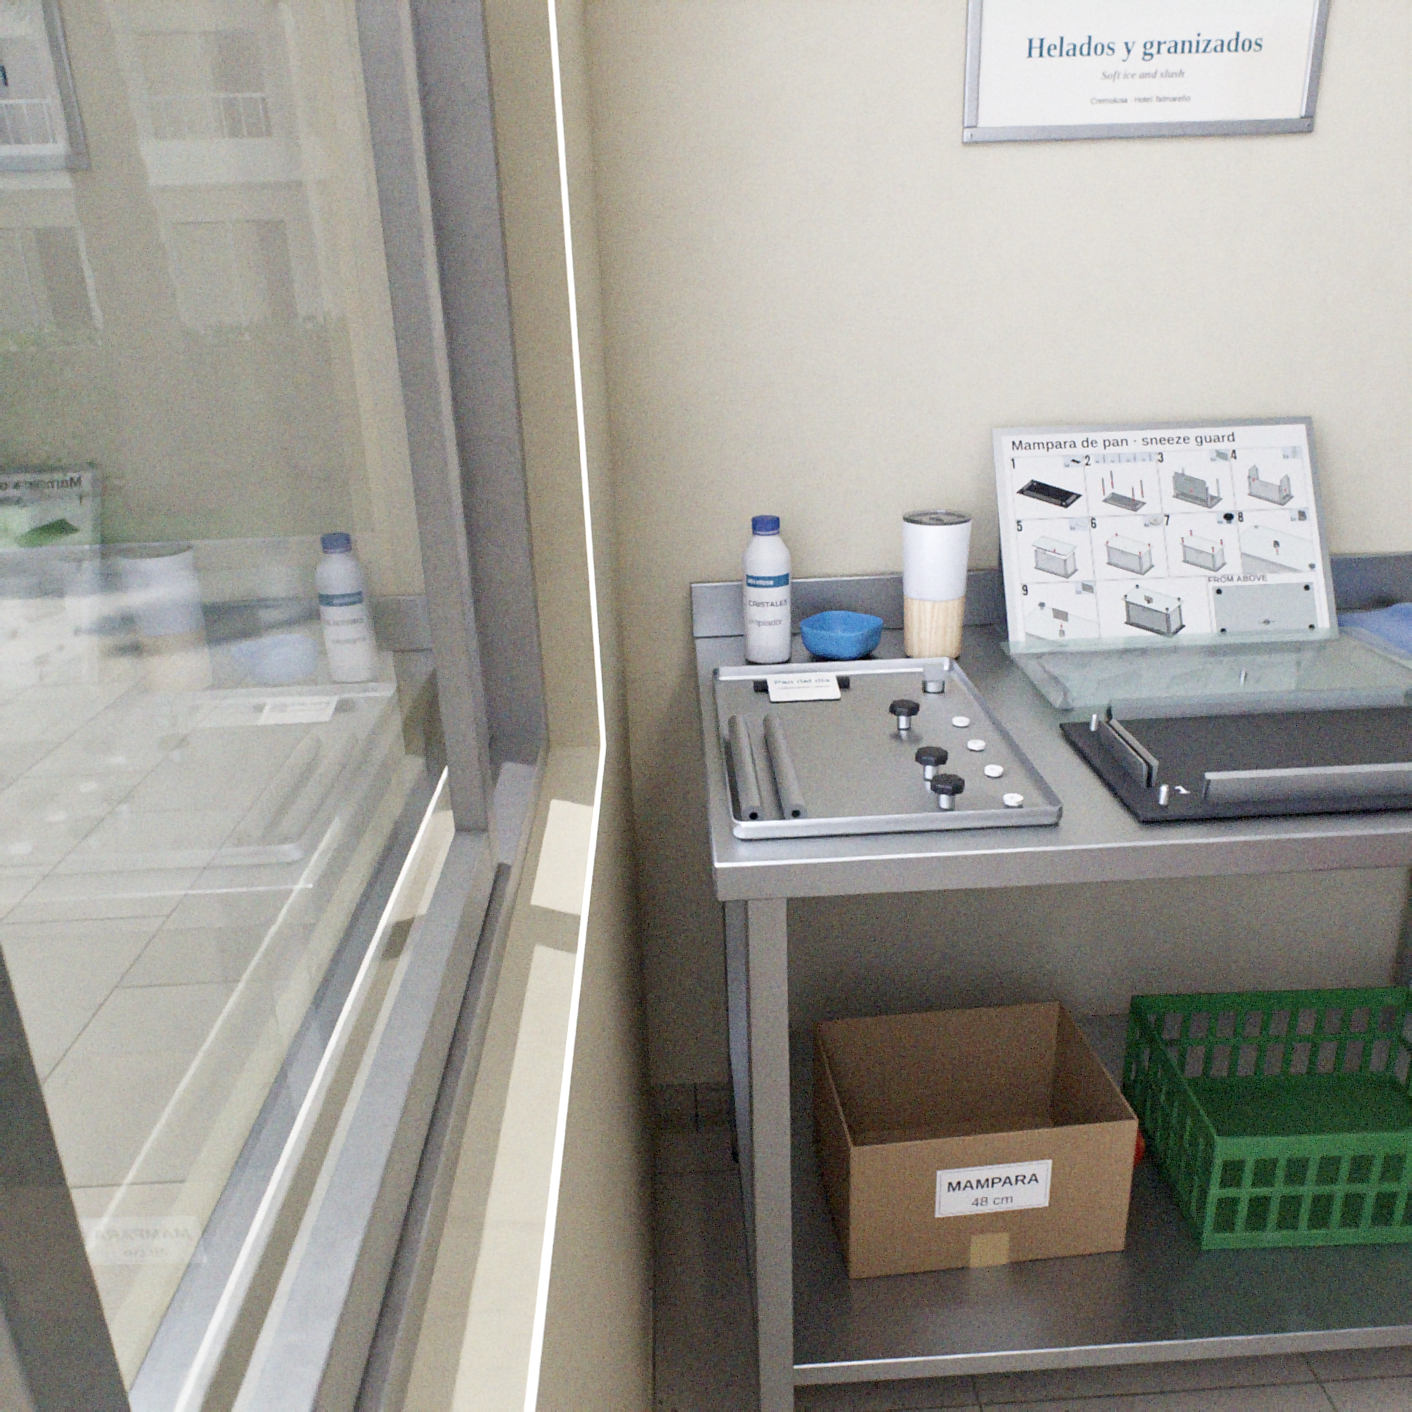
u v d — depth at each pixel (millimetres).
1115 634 1566
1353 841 1073
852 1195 1398
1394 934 1966
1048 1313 1388
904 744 1290
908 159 1519
